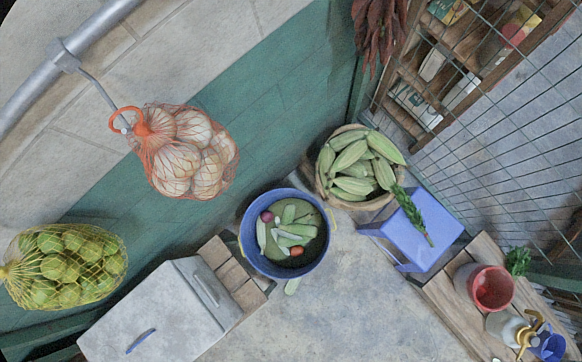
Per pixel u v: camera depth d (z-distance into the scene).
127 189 0.720
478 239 1.259
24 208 0.500
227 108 0.752
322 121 1.413
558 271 1.060
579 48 1.766
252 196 1.627
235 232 1.781
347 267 1.695
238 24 0.540
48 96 0.379
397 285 1.656
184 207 1.077
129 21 0.384
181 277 1.071
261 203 1.417
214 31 0.514
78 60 0.321
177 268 1.106
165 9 0.409
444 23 0.967
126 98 0.494
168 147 0.451
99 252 0.540
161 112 0.461
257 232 1.520
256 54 0.654
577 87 1.728
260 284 1.722
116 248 0.602
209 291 1.147
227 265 1.357
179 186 0.505
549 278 1.099
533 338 0.936
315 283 1.696
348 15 0.783
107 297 1.255
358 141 1.260
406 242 1.256
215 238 1.381
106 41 0.382
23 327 0.848
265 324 1.685
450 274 1.248
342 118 1.628
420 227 1.185
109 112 0.490
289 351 1.651
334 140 1.294
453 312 1.223
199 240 1.594
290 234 1.492
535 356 1.154
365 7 0.589
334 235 1.725
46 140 0.432
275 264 1.546
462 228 1.244
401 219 1.273
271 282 1.718
